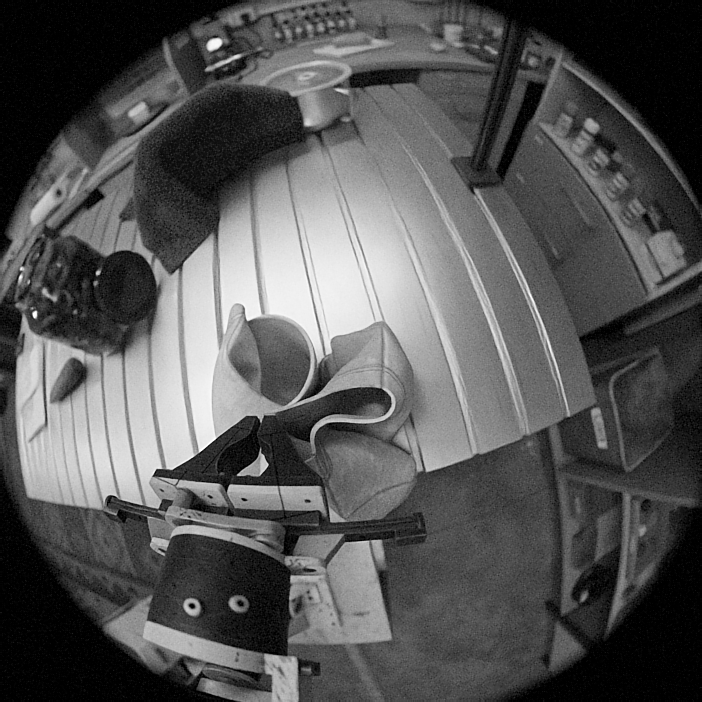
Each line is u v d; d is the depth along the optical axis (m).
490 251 0.318
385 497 0.236
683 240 0.430
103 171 0.494
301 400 0.215
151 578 0.924
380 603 0.490
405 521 0.114
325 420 0.190
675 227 0.432
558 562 0.835
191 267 0.346
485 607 0.828
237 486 0.110
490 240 0.321
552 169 0.705
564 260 0.857
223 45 0.418
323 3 0.412
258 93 0.261
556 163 0.669
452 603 0.852
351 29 0.526
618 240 0.553
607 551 0.677
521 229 0.322
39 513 1.016
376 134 0.376
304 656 0.817
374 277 0.320
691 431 0.396
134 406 0.312
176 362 0.319
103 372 0.335
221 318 0.338
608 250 0.612
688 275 0.329
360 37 0.460
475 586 0.862
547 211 0.844
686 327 0.241
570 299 0.893
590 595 0.586
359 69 0.496
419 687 0.717
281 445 0.152
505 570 0.864
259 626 0.060
